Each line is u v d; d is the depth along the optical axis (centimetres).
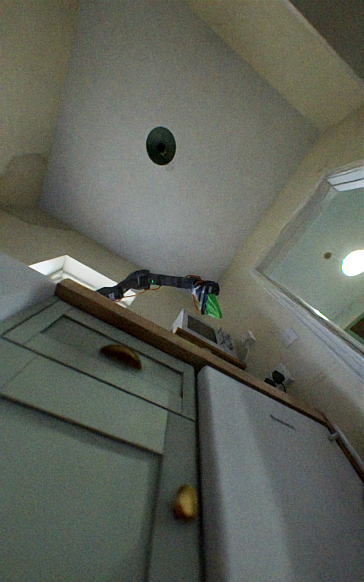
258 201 202.7
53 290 42.6
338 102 141.8
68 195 207.1
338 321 281.7
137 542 20.3
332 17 90.5
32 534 17.2
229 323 152.4
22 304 34.9
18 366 26.8
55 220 210.9
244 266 183.8
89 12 150.2
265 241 168.6
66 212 214.7
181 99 170.2
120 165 193.4
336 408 58.7
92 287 173.4
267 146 182.3
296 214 140.1
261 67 154.7
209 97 168.9
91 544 18.5
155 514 22.4
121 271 199.5
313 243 238.1
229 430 33.3
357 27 91.6
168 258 233.0
